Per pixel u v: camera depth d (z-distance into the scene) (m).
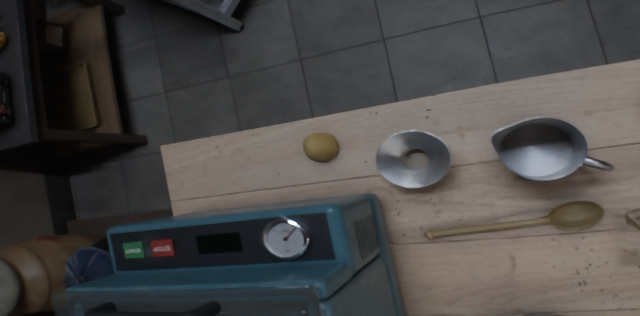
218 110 1.688
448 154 0.518
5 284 1.324
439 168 0.527
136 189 1.848
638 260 0.480
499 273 0.537
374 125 0.590
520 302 0.529
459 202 0.552
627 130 0.482
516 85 0.525
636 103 0.478
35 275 1.395
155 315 0.355
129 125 1.853
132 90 1.843
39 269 1.405
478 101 0.541
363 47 1.469
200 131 1.721
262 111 1.618
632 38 1.180
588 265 0.500
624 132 0.483
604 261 0.494
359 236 0.464
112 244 0.534
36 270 1.401
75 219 1.978
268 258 0.455
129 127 1.853
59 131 1.450
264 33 1.605
